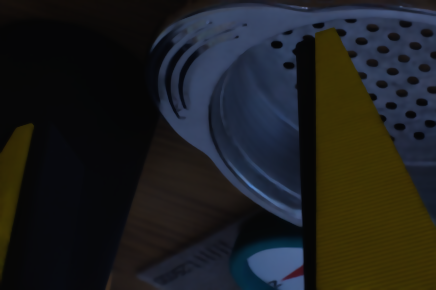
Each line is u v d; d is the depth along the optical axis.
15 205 0.094
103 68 0.287
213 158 0.276
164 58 0.246
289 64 0.286
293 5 0.225
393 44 0.270
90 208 0.270
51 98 0.276
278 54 0.280
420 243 0.069
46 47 0.285
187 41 0.241
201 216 0.359
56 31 0.289
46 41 0.287
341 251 0.071
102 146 0.278
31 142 0.099
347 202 0.075
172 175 0.342
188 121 0.265
